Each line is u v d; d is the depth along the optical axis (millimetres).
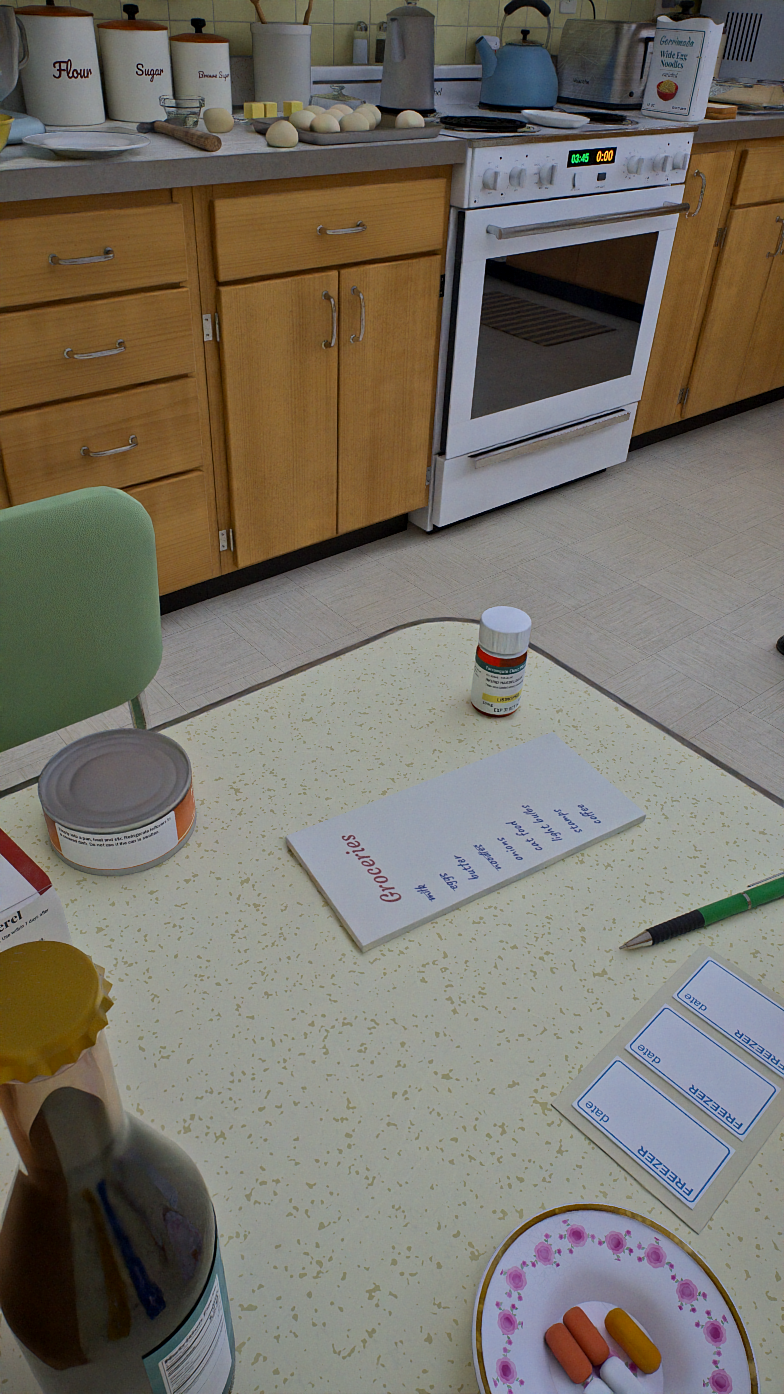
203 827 553
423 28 2092
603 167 2129
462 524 2527
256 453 1940
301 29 1997
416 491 2301
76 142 1580
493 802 570
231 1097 420
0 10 1482
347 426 2059
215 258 1682
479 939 495
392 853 534
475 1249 373
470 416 2255
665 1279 350
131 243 1566
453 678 682
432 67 2154
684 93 2274
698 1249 376
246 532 2026
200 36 1912
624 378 2568
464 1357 343
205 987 465
